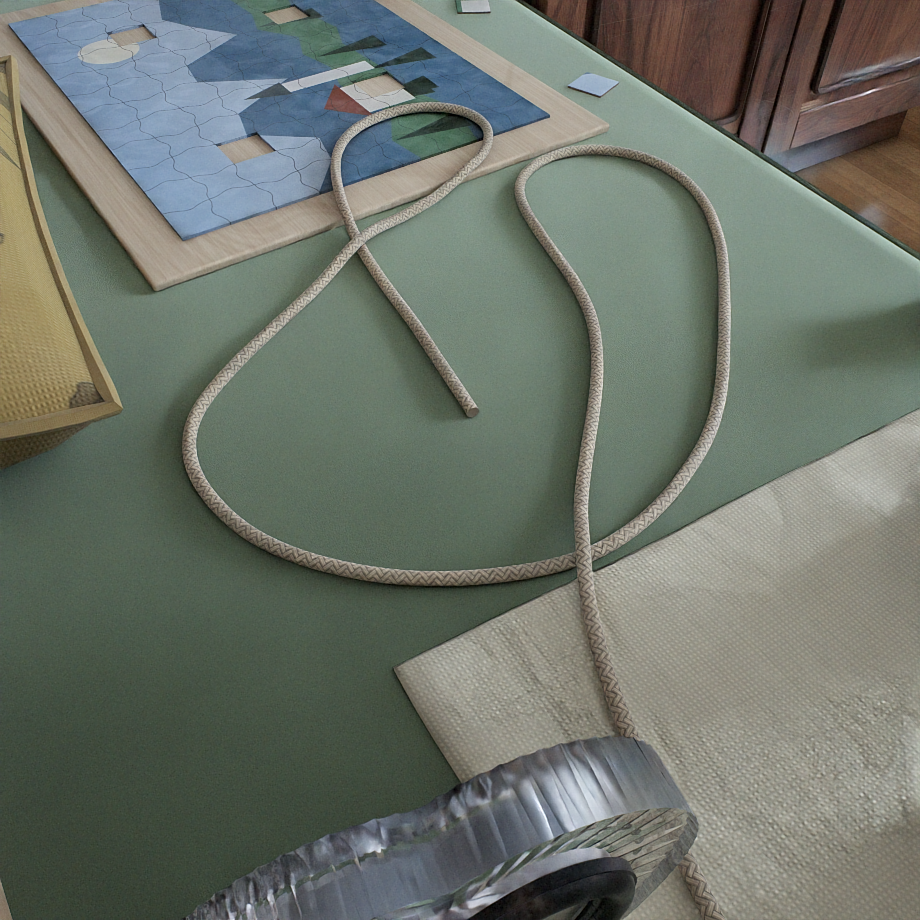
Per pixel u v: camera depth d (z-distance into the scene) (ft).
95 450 1.369
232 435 1.392
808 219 1.802
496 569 1.198
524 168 1.891
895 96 4.454
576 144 1.999
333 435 1.392
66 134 1.980
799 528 1.266
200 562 1.229
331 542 1.253
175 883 0.950
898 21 4.114
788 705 1.084
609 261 1.703
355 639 1.149
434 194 1.816
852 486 1.319
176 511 1.289
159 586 1.203
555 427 1.406
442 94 2.100
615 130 2.043
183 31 2.329
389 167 1.878
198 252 1.683
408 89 2.116
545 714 1.075
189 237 1.710
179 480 1.329
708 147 1.993
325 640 1.148
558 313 1.597
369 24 2.364
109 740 1.057
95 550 1.242
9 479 1.329
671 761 1.036
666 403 1.444
